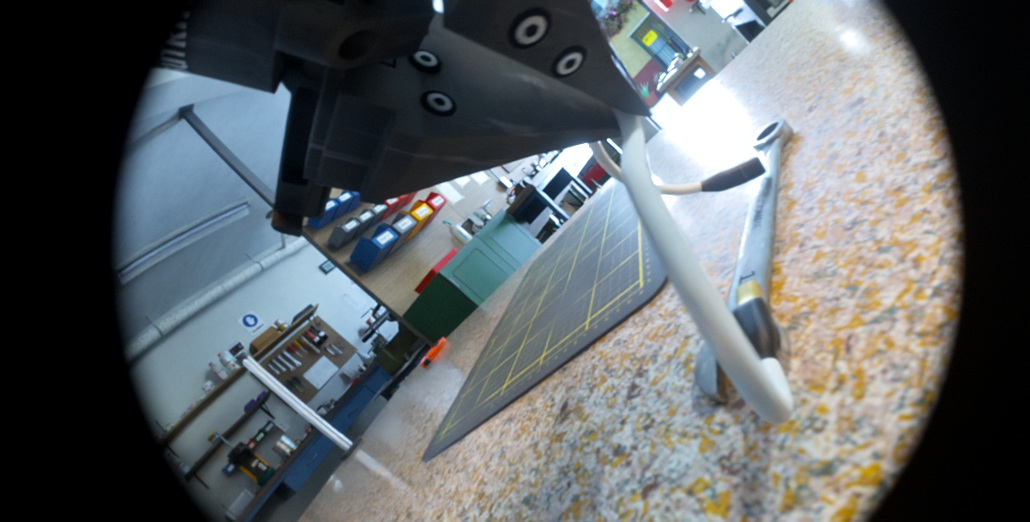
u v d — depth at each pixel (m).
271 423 2.953
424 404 0.571
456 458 0.279
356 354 4.001
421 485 0.296
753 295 0.119
